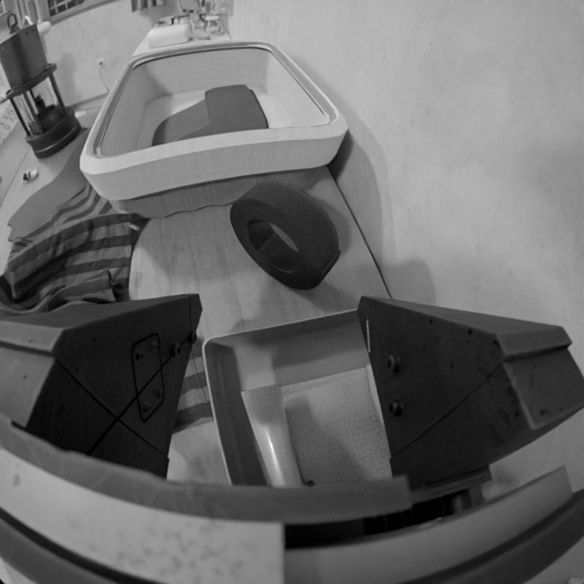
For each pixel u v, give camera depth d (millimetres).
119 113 227
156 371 76
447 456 50
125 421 55
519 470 115
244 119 304
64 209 225
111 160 156
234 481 138
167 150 167
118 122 221
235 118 303
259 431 134
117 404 52
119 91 217
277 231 247
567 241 85
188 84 340
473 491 157
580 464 70
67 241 180
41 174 252
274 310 214
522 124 89
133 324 64
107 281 174
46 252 165
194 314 118
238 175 212
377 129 213
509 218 117
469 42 92
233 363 190
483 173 126
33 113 200
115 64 1634
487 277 142
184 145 170
